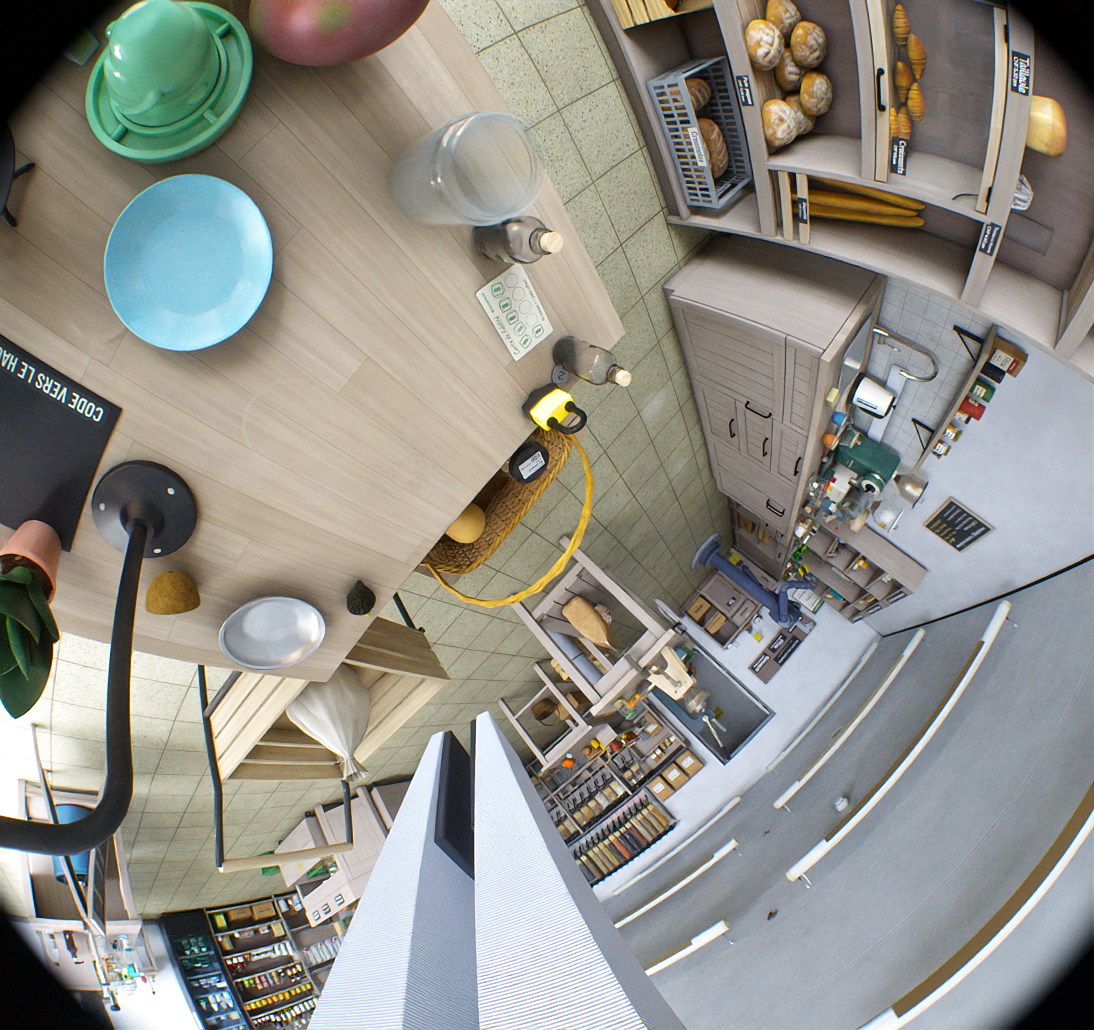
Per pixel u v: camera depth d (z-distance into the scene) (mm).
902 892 814
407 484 398
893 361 1447
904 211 810
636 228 1370
